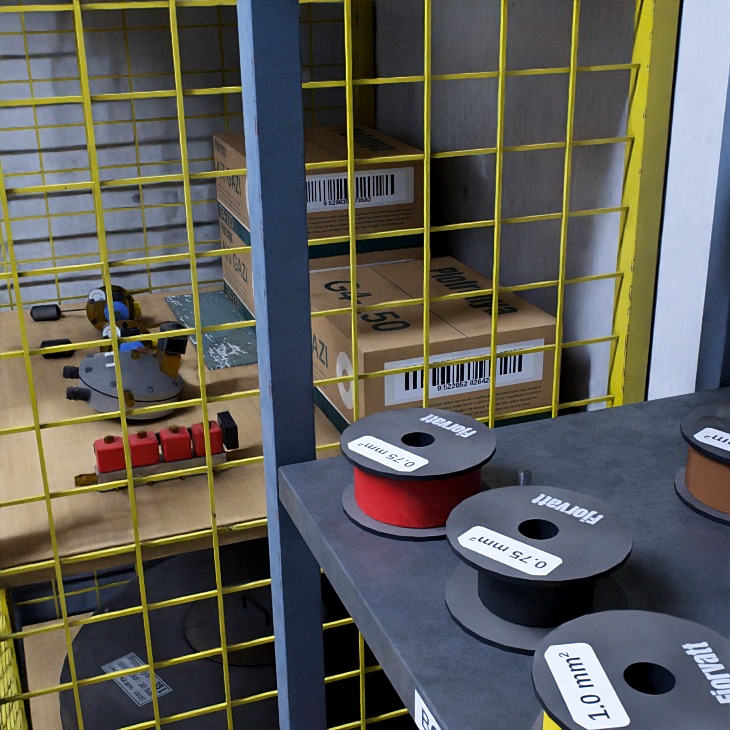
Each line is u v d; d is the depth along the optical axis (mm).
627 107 1084
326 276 1353
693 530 715
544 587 597
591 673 498
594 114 1143
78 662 1498
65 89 1629
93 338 1530
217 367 1410
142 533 1014
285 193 742
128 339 913
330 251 1435
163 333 922
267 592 1607
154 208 1741
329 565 708
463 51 1422
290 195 743
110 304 893
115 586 1959
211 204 1773
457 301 1249
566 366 1281
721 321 930
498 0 1309
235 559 1712
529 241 1324
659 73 992
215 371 1402
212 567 1691
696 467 741
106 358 1258
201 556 1722
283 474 802
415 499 706
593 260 1188
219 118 1728
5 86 1598
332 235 1428
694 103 982
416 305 1237
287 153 732
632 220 1045
